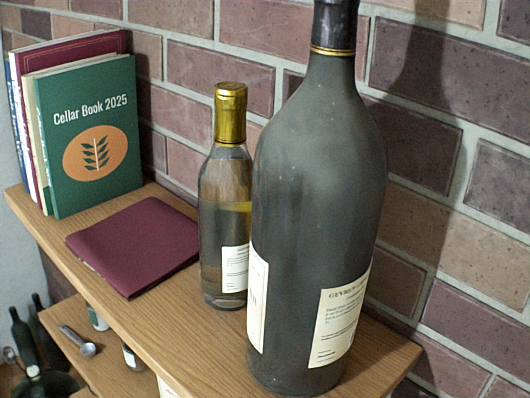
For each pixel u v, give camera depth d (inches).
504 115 13.30
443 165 15.60
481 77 13.41
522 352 15.25
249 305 15.94
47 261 59.47
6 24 43.98
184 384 16.87
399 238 18.08
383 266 19.04
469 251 15.90
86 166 25.72
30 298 62.97
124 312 19.97
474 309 16.37
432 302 17.77
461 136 14.78
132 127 26.95
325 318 14.25
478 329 16.51
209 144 24.79
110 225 24.93
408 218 17.46
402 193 17.28
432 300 17.74
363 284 14.56
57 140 23.75
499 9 12.22
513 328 15.29
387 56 15.65
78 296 36.12
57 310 34.52
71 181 25.37
